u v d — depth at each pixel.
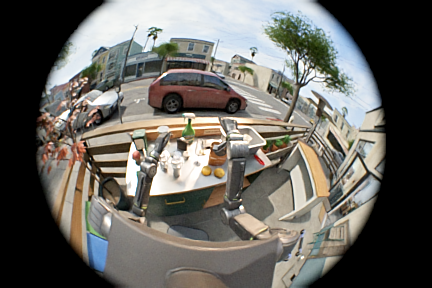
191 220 1.061
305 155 1.178
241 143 0.362
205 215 1.159
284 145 1.702
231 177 0.358
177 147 0.828
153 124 0.869
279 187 1.684
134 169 0.582
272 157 1.472
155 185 0.553
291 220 1.016
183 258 0.051
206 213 1.186
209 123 1.076
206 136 1.044
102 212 0.055
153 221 0.883
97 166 0.728
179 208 0.828
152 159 0.410
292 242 0.059
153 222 0.870
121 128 0.724
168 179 0.613
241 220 0.273
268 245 0.068
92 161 0.635
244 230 0.220
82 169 0.316
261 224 0.217
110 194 0.632
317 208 0.999
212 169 0.755
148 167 0.382
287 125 1.796
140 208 0.310
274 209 1.285
